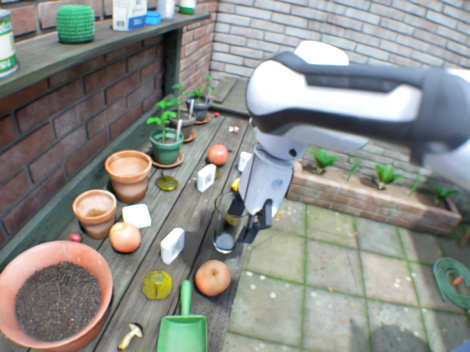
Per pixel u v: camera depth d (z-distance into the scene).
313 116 0.256
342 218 2.185
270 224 0.465
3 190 0.560
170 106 1.328
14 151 0.567
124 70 0.961
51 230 0.667
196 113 1.274
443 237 2.152
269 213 0.471
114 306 0.577
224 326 0.583
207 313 0.602
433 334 1.416
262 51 1.989
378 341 1.374
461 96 0.157
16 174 0.595
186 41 1.486
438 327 1.456
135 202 0.842
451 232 2.220
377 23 1.700
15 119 0.557
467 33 1.561
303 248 1.879
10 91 0.338
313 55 0.383
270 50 1.969
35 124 0.617
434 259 1.931
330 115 0.239
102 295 0.526
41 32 0.556
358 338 1.383
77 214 0.647
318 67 0.255
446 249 2.035
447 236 2.136
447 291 1.672
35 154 0.638
